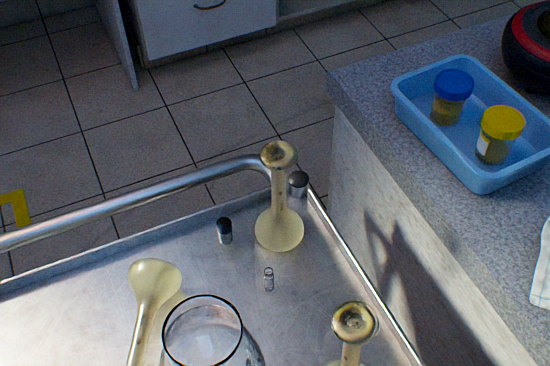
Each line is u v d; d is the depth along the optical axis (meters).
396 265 0.846
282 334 0.631
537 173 0.717
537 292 0.610
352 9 2.490
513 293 0.614
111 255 0.698
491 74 0.765
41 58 2.319
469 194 0.698
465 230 0.665
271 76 2.237
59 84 2.220
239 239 0.710
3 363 0.615
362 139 0.815
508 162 0.726
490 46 0.875
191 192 1.881
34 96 2.178
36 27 2.447
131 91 2.191
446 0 2.537
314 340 0.627
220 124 2.075
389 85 0.823
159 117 2.101
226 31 2.169
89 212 0.740
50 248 1.751
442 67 0.783
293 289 0.666
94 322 0.643
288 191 0.756
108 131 2.059
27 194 1.883
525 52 0.760
